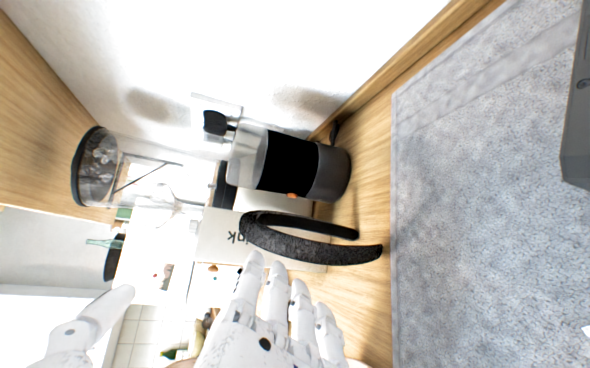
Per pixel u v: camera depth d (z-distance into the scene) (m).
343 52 0.310
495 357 0.164
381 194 0.308
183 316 1.981
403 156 0.279
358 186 0.359
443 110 0.240
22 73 0.351
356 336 0.301
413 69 0.297
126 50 0.350
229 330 0.107
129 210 1.552
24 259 1.748
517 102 0.181
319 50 0.311
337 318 0.345
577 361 0.130
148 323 1.907
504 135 0.185
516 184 0.171
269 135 0.357
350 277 0.335
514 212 0.169
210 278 1.527
